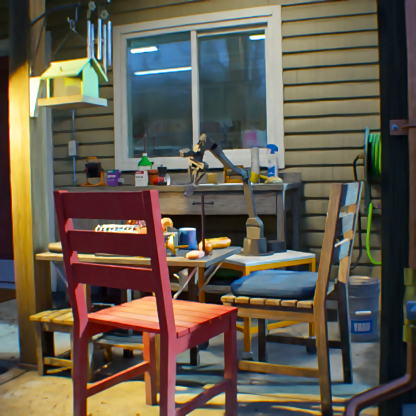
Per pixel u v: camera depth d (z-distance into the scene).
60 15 4.747
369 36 3.860
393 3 0.530
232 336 2.154
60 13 4.749
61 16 4.743
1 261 5.304
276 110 4.118
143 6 4.461
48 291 2.908
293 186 3.793
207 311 2.128
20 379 2.707
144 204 1.743
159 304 1.798
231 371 2.157
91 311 2.685
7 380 2.697
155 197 1.743
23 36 2.758
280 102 4.104
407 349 0.524
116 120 4.590
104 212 1.857
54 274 4.884
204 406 2.374
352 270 3.992
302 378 2.673
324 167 4.037
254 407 2.348
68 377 2.744
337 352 3.048
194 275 2.876
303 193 4.087
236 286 2.386
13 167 2.818
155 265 1.772
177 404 2.401
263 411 2.304
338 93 3.958
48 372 2.815
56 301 4.497
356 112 3.920
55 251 2.734
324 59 3.980
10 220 5.242
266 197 3.580
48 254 2.702
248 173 2.954
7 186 5.230
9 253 5.268
